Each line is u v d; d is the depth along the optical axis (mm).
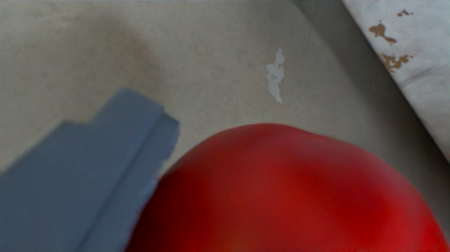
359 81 245
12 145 124
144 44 153
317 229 55
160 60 157
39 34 130
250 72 188
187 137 164
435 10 141
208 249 55
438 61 160
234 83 181
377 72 258
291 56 206
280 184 58
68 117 135
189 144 165
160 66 157
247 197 57
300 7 212
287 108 203
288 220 55
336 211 56
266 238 54
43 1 131
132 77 150
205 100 171
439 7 139
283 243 54
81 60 138
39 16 130
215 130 174
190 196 60
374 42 167
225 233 56
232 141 68
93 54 141
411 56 164
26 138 126
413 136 286
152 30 156
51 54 132
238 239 55
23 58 126
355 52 243
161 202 63
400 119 275
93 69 140
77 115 136
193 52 168
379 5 150
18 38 126
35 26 129
